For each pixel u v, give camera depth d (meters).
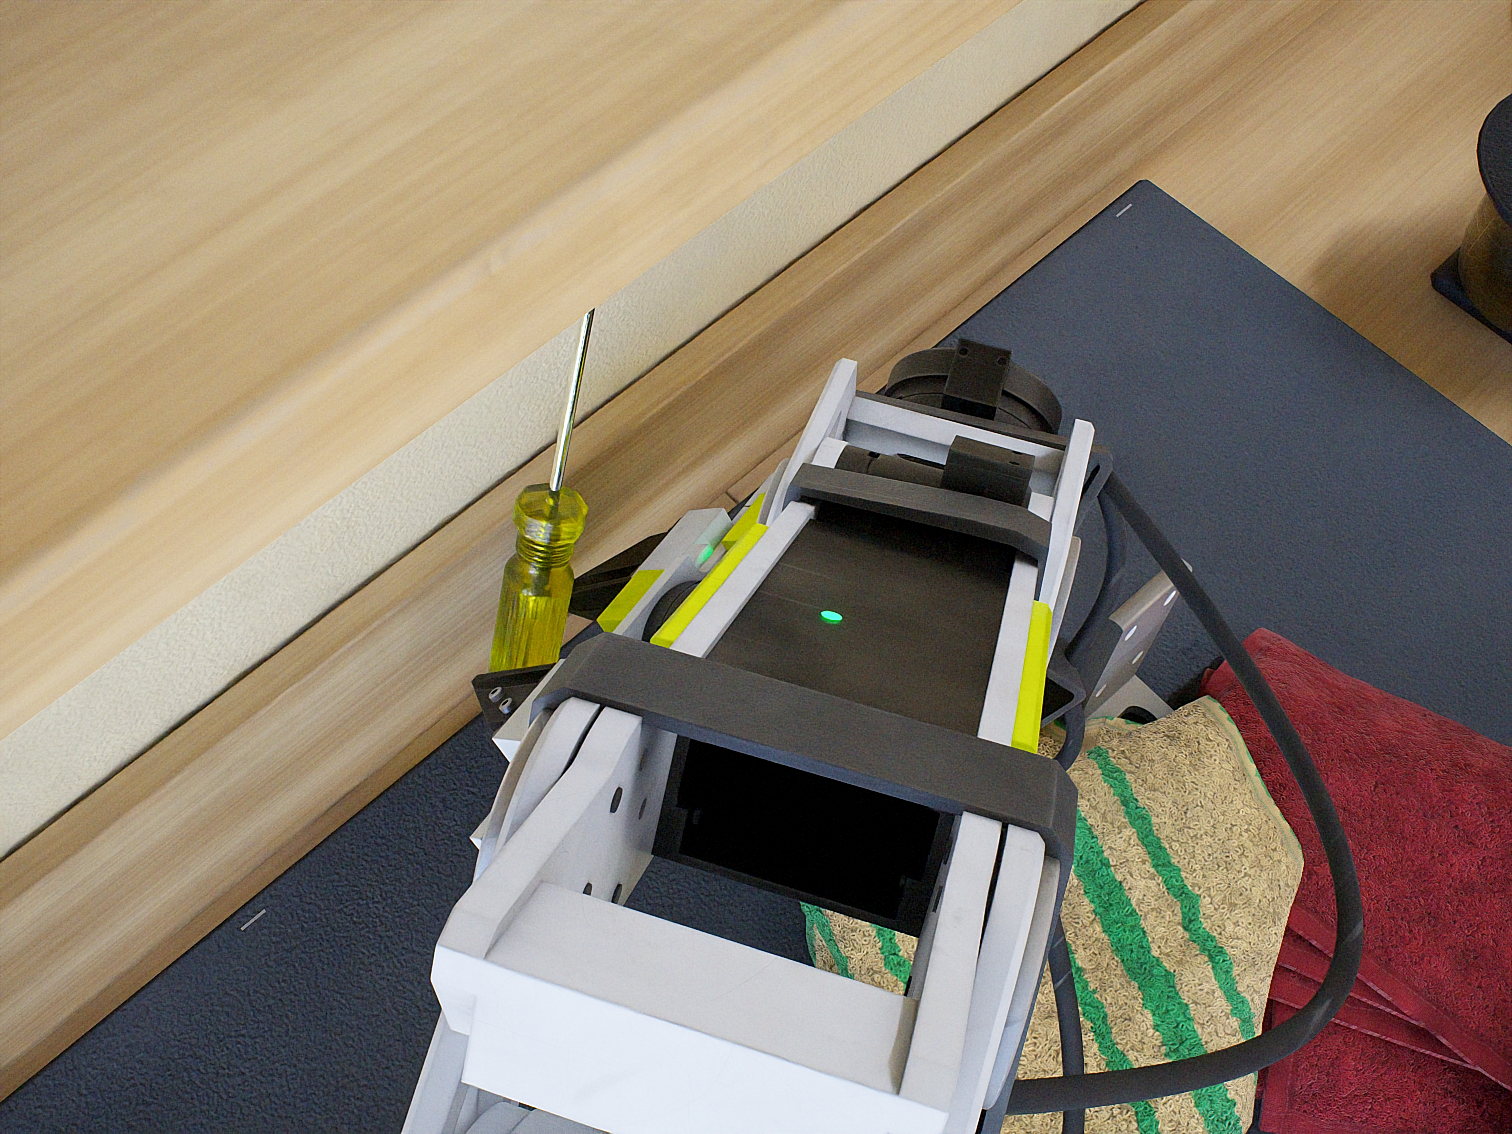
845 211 0.667
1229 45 0.809
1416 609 0.690
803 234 0.654
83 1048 0.598
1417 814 0.607
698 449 0.677
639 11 0.154
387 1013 0.605
